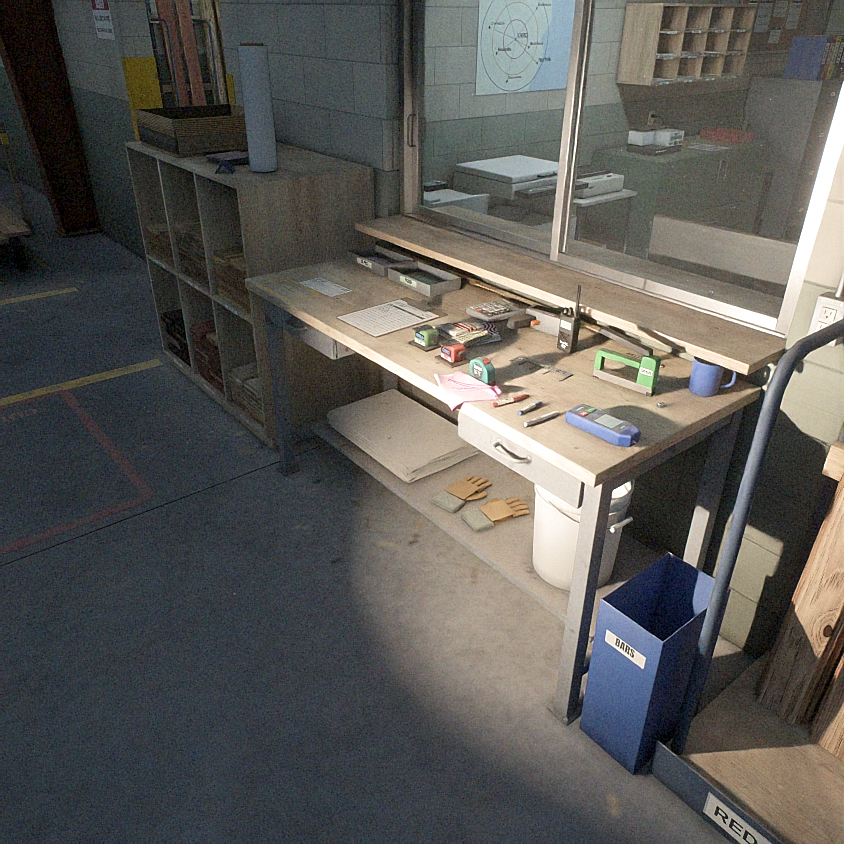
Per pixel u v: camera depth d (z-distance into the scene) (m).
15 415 3.684
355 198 3.150
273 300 2.675
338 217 3.133
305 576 2.659
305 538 2.850
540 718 2.137
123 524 2.917
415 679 2.255
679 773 1.899
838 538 1.856
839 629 1.916
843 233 1.760
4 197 7.809
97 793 1.925
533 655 2.344
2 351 4.360
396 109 2.993
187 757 2.017
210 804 1.900
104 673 2.267
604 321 2.186
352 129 3.185
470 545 2.505
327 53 3.160
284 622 2.459
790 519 2.099
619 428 1.763
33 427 3.581
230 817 1.870
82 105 5.992
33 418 3.659
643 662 1.812
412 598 2.565
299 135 3.538
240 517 2.964
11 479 3.187
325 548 2.798
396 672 2.278
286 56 3.418
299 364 3.304
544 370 2.124
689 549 2.319
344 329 2.382
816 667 1.962
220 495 3.096
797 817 1.818
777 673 2.049
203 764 1.999
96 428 3.576
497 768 1.996
